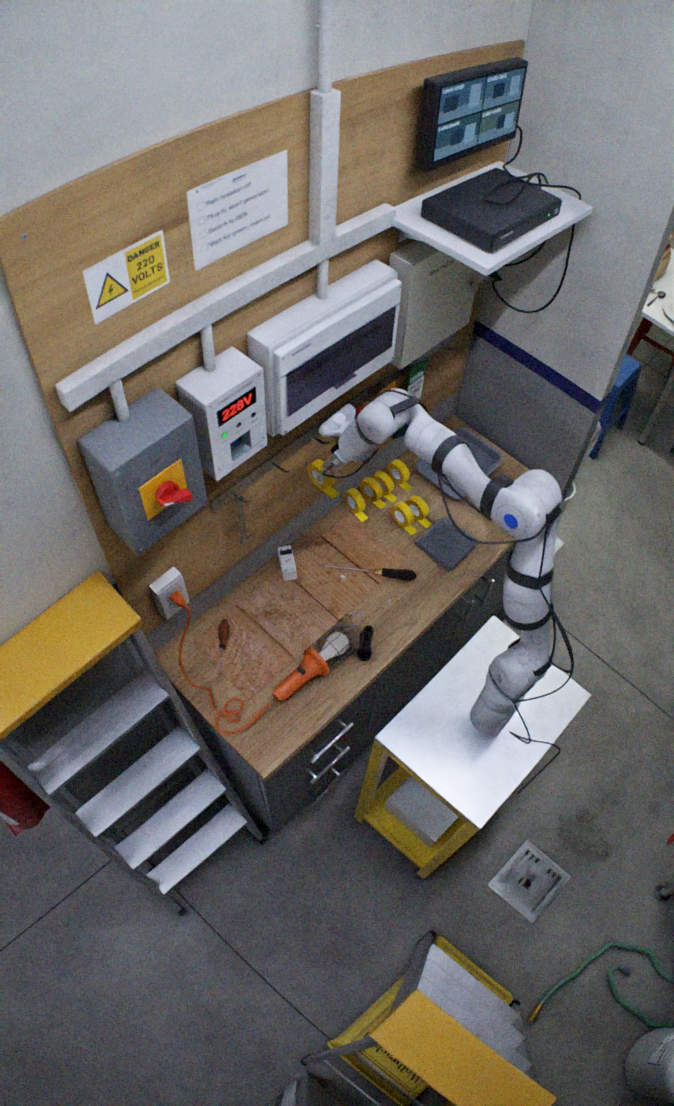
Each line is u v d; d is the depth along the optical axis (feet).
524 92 4.538
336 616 6.181
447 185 4.646
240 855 7.710
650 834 7.813
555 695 5.701
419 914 7.362
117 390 3.607
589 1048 6.361
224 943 7.127
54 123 2.445
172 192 3.116
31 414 3.425
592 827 7.898
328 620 6.158
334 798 8.122
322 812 8.025
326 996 6.818
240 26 2.706
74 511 4.140
